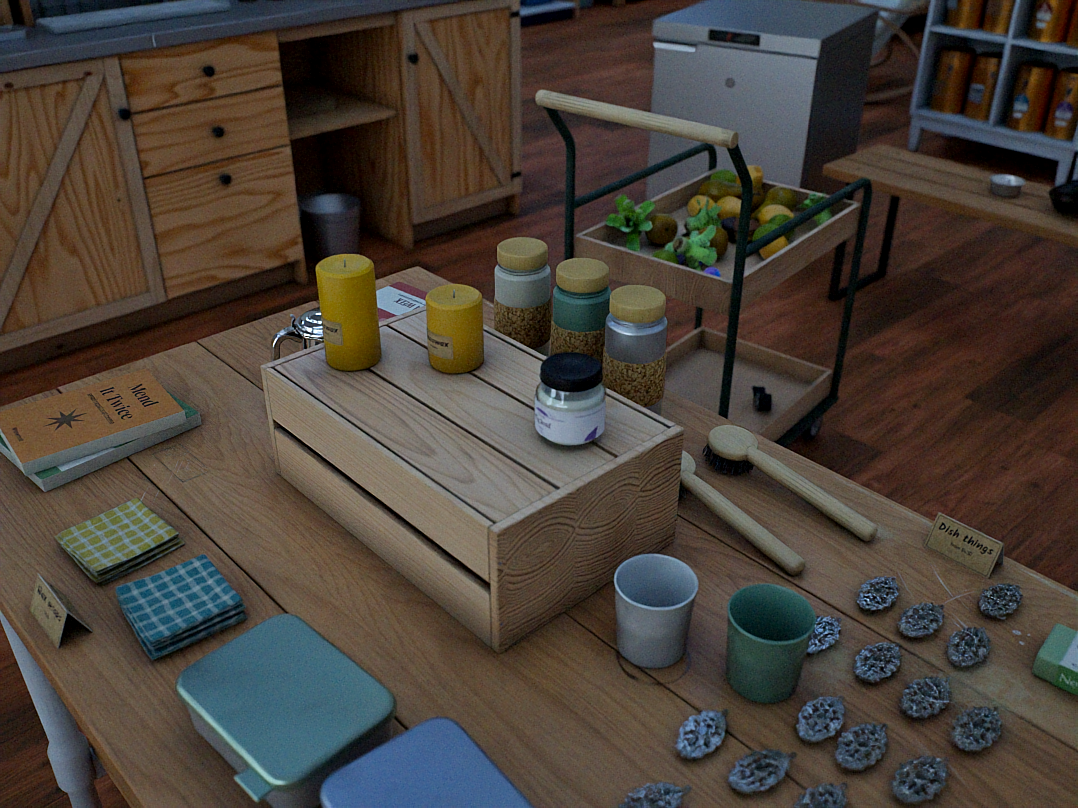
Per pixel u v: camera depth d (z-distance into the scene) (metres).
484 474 1.012
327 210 3.858
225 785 0.877
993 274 3.698
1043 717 0.943
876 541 1.161
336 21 3.313
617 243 2.374
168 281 3.237
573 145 2.162
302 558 1.132
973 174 3.258
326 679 0.902
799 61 3.390
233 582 1.098
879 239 3.977
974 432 2.800
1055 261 3.800
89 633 1.032
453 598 1.038
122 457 1.297
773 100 3.493
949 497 2.546
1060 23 4.290
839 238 2.414
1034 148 4.478
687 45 3.563
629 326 1.242
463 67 3.702
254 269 3.431
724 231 2.272
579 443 1.048
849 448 2.731
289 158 3.363
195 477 1.263
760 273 2.137
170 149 3.079
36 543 1.153
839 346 2.632
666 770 0.891
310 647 0.936
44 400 1.349
